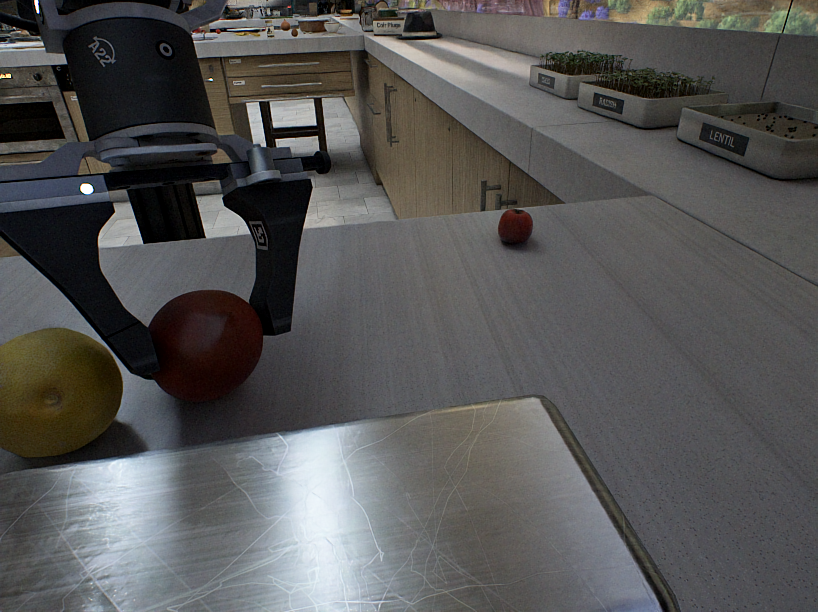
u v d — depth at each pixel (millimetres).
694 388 285
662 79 859
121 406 287
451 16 2716
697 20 1029
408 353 321
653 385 289
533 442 114
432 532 95
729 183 579
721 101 817
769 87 881
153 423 274
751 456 243
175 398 291
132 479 108
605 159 676
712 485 230
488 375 300
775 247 435
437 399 284
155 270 433
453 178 1459
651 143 738
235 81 3146
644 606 83
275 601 85
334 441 116
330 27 3362
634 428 261
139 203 703
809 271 397
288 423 271
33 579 90
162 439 264
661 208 520
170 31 233
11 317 374
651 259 423
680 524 213
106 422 246
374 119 3232
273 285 271
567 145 743
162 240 722
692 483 231
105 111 224
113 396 245
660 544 206
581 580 87
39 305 387
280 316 273
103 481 108
